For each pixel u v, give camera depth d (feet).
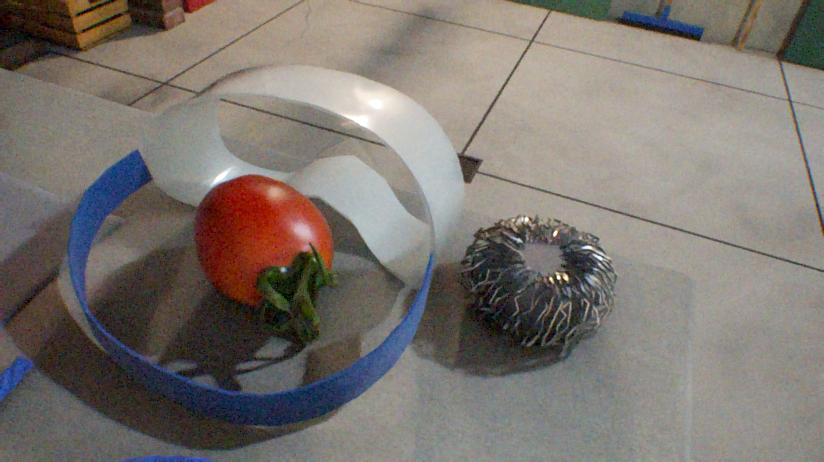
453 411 0.768
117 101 6.566
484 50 8.426
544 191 5.893
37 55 7.166
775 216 5.878
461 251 1.008
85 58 7.299
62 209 1.001
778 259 5.369
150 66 7.265
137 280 0.898
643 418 0.782
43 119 1.219
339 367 0.807
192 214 1.026
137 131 1.211
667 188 6.104
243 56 7.670
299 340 0.836
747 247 5.464
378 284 0.933
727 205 5.957
